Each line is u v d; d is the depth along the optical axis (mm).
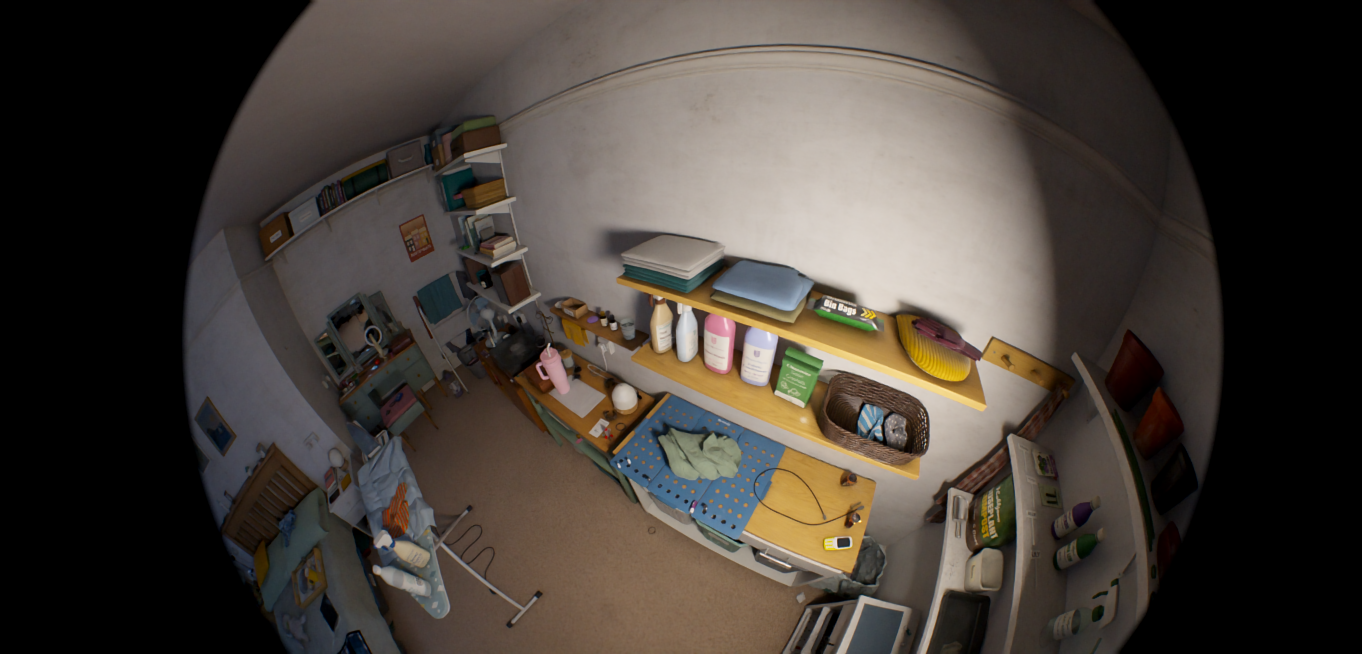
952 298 551
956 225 464
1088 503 172
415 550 543
